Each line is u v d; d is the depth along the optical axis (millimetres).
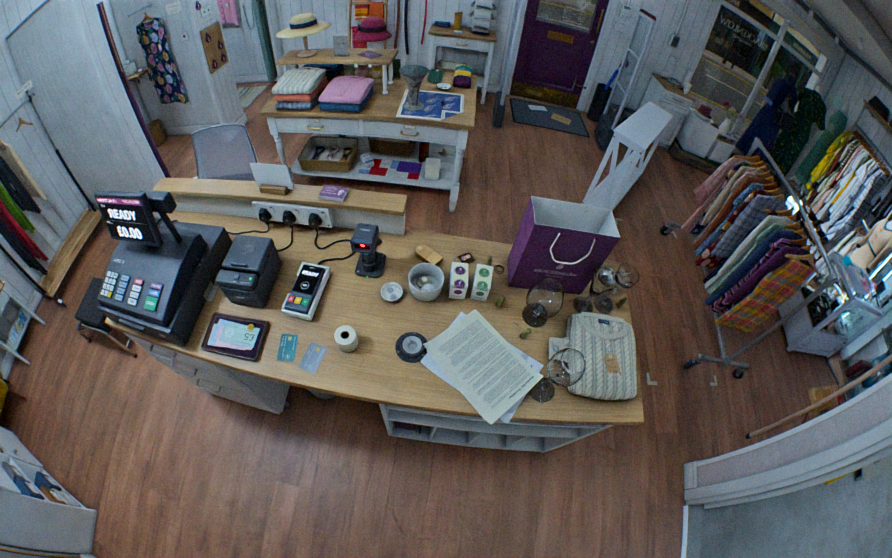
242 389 1248
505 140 3225
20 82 1146
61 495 960
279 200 1118
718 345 2019
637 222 2694
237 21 3141
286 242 1190
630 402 905
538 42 3232
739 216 1661
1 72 887
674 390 1831
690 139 3189
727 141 3080
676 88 2944
